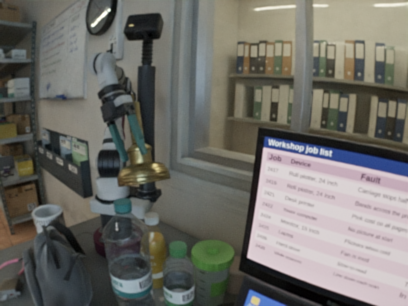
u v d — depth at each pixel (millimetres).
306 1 569
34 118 1927
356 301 340
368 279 328
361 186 334
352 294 345
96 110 1236
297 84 632
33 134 1948
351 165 342
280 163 418
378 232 319
